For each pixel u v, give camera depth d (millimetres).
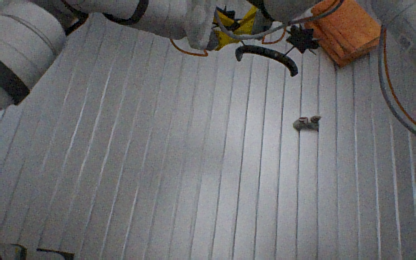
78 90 1134
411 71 1201
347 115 1127
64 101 1122
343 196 1023
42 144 1058
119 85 1146
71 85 1154
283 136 1092
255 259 948
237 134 1090
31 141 1066
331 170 1053
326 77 1181
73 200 1006
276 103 1137
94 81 1149
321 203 1013
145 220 980
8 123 1082
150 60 1189
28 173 1022
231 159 1057
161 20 474
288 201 1013
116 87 1142
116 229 968
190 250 963
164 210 992
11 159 1037
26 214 980
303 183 1035
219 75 1173
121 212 986
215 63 1191
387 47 1237
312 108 1134
